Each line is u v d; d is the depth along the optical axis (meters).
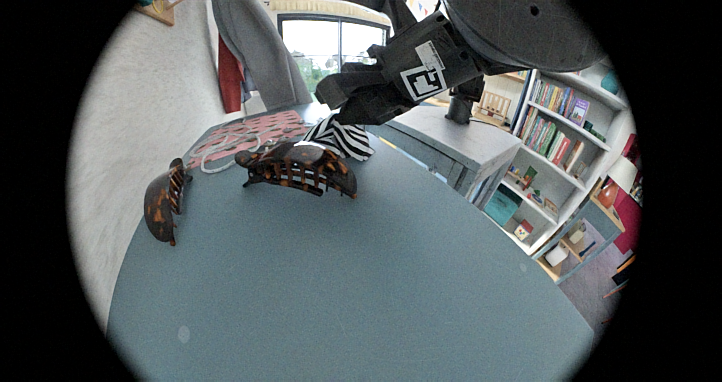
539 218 0.910
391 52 0.089
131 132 0.093
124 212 0.078
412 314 0.073
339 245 0.110
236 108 0.623
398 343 0.061
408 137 0.281
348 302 0.080
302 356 0.055
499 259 0.093
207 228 0.111
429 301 0.078
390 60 0.092
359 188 0.158
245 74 0.735
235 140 0.255
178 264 0.079
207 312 0.061
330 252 0.105
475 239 0.110
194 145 0.278
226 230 0.112
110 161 0.059
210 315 0.060
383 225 0.124
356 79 0.079
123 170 0.082
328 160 0.122
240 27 0.291
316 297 0.081
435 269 0.094
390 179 0.171
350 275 0.093
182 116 0.242
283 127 0.309
